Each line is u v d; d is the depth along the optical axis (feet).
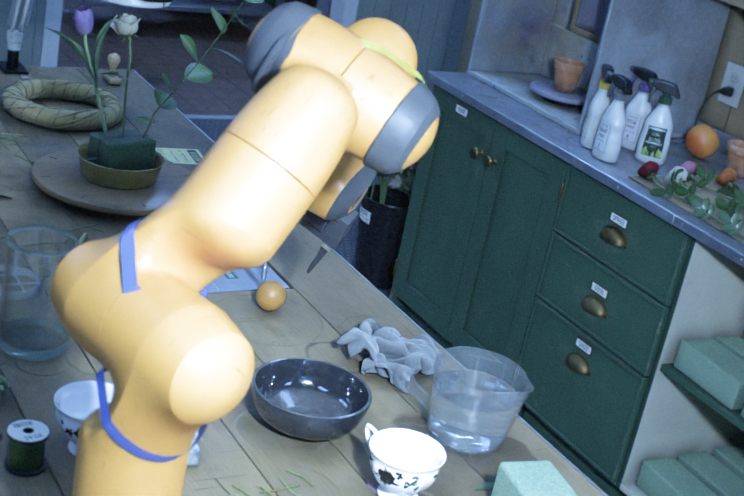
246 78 22.382
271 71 4.095
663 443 10.839
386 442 5.289
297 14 4.133
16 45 9.861
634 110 11.366
